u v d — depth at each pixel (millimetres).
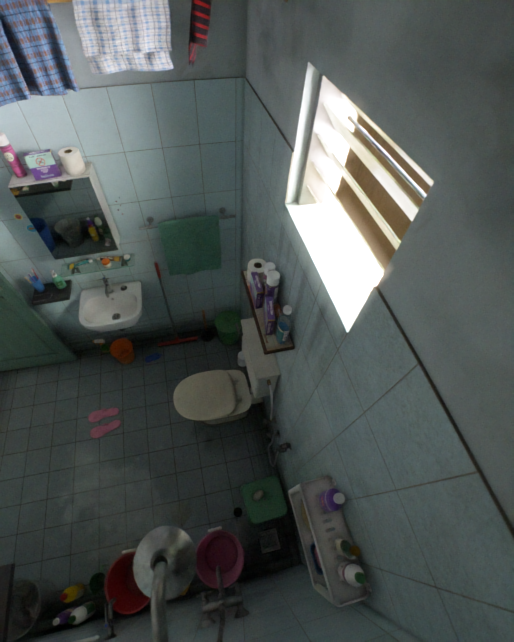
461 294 455
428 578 632
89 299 2221
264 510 2051
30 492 2222
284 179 1117
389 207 2285
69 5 1065
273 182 1252
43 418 2538
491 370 423
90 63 865
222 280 2554
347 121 944
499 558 442
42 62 818
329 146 978
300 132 944
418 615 691
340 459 1043
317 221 1105
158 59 893
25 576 1937
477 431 463
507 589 434
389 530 774
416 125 477
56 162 1429
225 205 1961
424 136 466
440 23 397
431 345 538
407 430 636
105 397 2664
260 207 1533
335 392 995
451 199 441
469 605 519
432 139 452
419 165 489
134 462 2377
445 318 495
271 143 1185
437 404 534
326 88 829
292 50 863
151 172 1670
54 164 1413
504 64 331
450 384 506
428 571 629
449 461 524
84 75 1249
